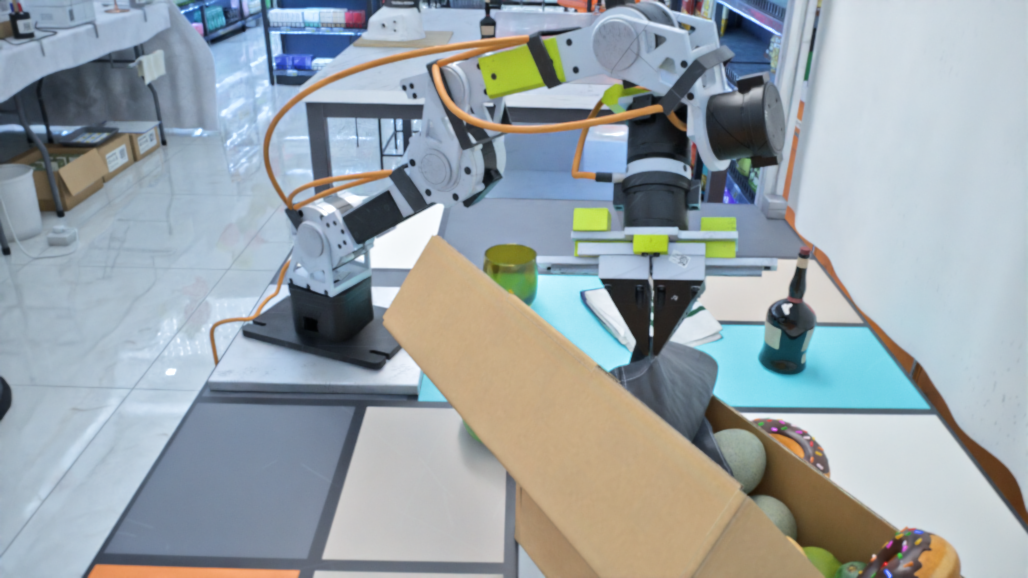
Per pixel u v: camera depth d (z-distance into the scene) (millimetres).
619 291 646
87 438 2011
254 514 734
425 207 828
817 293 1186
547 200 1514
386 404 899
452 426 866
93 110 4486
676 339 1039
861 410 913
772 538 310
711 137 629
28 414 2093
